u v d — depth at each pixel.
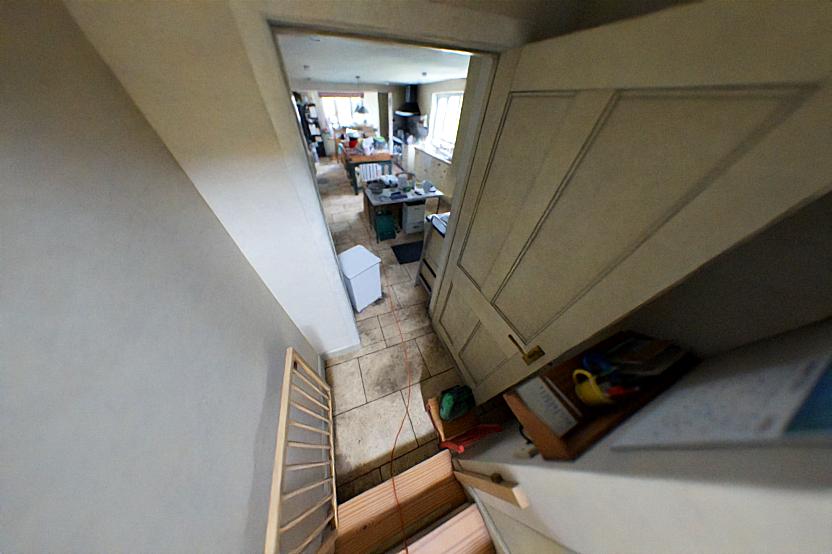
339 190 4.985
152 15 0.396
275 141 0.617
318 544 0.803
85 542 0.242
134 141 0.442
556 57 0.515
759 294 0.468
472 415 1.218
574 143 0.525
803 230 0.404
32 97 0.289
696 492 0.213
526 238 0.742
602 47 0.429
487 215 0.930
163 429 0.368
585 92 0.477
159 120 0.498
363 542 0.901
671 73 0.352
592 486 0.335
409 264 2.797
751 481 0.179
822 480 0.151
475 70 0.990
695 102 0.342
